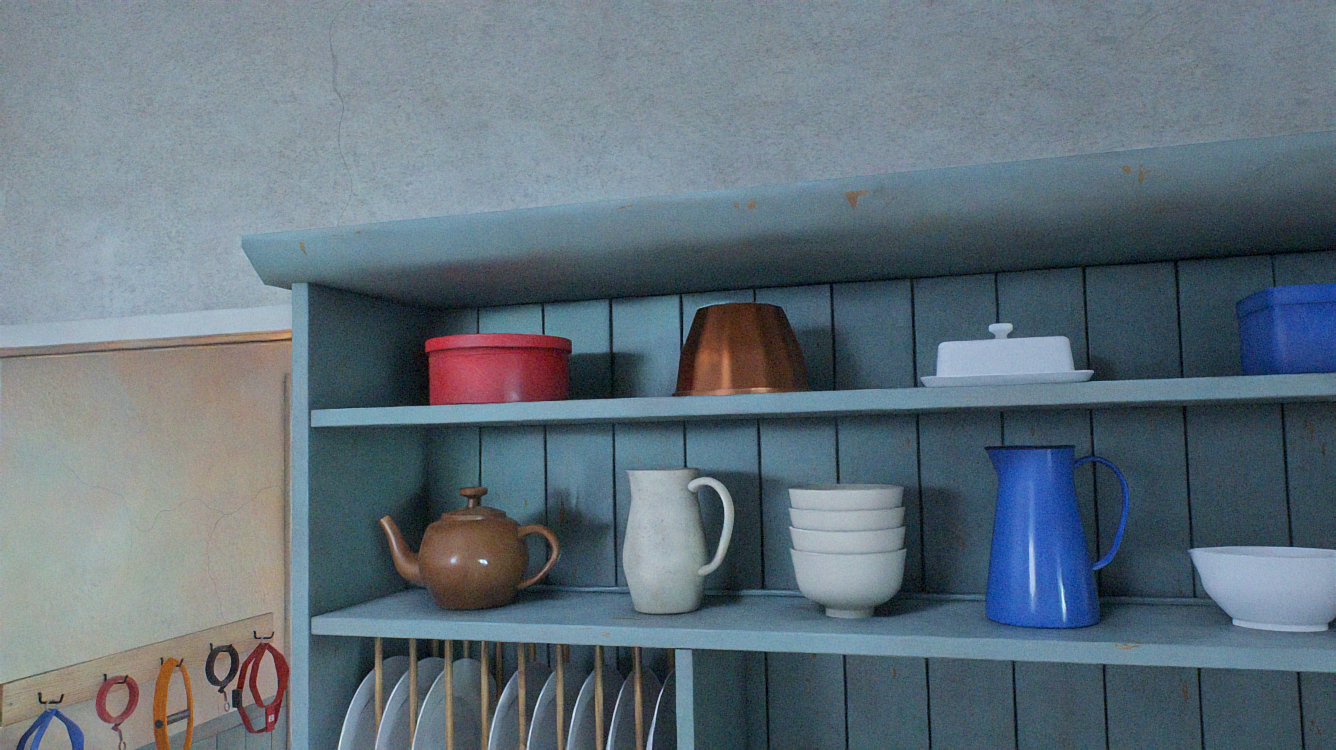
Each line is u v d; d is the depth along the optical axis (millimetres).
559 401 1102
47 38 1763
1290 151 866
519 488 1415
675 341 1361
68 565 2245
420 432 1441
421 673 1288
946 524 1247
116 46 1718
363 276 1171
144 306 1669
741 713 1269
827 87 1361
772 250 1067
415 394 1432
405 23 1557
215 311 1607
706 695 1096
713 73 1409
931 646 976
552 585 1385
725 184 1396
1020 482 1036
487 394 1155
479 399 1155
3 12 1794
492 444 1431
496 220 1081
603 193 1446
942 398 985
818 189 982
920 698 1245
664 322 1367
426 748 1219
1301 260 1151
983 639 963
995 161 1291
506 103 1500
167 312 1656
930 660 1244
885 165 1332
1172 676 1166
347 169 1570
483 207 1500
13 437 2126
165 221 1668
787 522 1304
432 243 1116
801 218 1005
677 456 1352
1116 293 1206
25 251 1752
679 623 1078
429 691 1204
